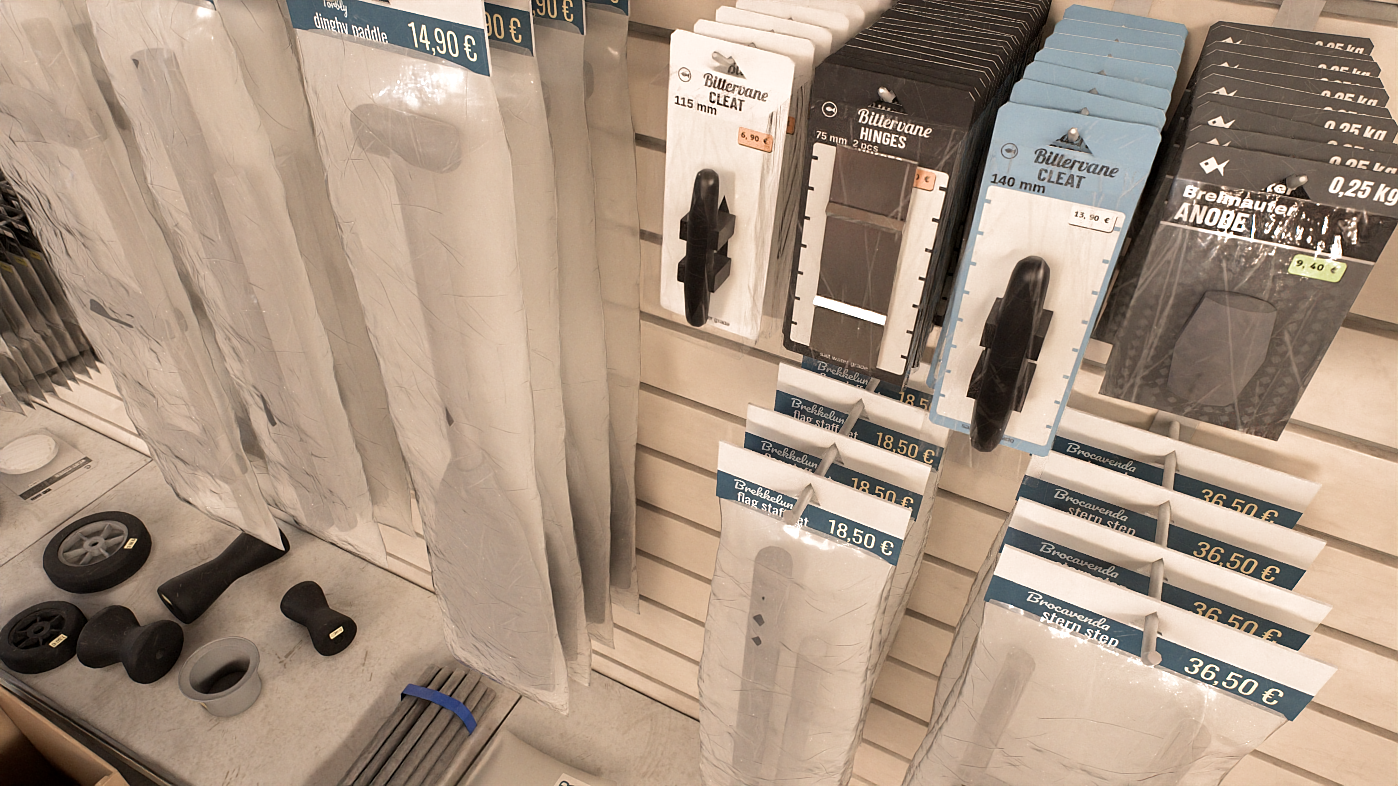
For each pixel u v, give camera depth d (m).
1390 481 0.703
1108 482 0.682
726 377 0.963
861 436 0.767
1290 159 0.399
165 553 1.637
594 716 1.421
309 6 0.617
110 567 1.553
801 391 0.770
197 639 1.504
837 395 0.754
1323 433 0.716
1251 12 0.570
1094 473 0.683
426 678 1.419
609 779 1.345
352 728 1.392
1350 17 0.555
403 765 1.292
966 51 0.499
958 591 0.990
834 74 0.470
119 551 1.575
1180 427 0.753
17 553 1.628
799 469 0.657
